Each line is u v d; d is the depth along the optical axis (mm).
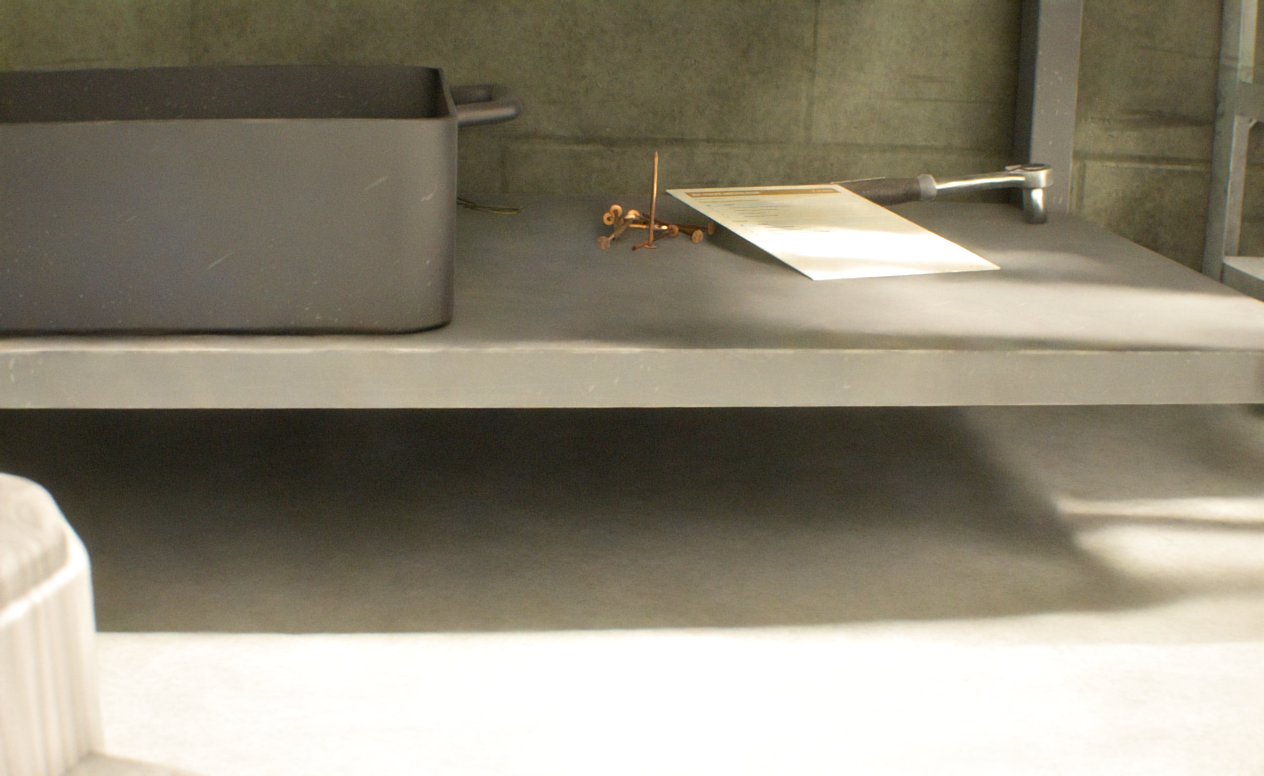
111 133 779
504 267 1007
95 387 786
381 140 799
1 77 1098
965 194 1359
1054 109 1298
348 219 807
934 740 761
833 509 1079
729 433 1239
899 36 1316
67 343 792
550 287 955
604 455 1176
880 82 1324
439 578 939
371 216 809
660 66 1297
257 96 1130
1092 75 1347
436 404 813
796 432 1247
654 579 951
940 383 846
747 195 1183
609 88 1296
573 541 1006
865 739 762
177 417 1224
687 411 1292
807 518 1061
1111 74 1349
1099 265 1097
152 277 801
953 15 1318
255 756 720
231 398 797
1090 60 1343
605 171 1314
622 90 1298
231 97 1127
